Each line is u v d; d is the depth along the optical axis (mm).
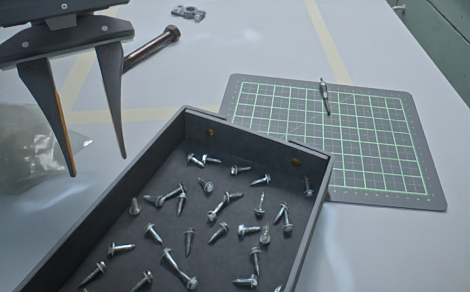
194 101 580
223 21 787
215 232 401
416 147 554
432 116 620
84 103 548
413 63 744
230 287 365
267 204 442
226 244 398
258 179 469
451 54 859
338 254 411
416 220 458
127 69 622
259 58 694
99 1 373
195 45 703
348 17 871
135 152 489
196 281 360
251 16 819
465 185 511
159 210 420
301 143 463
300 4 895
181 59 663
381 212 461
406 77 702
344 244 422
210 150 496
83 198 428
